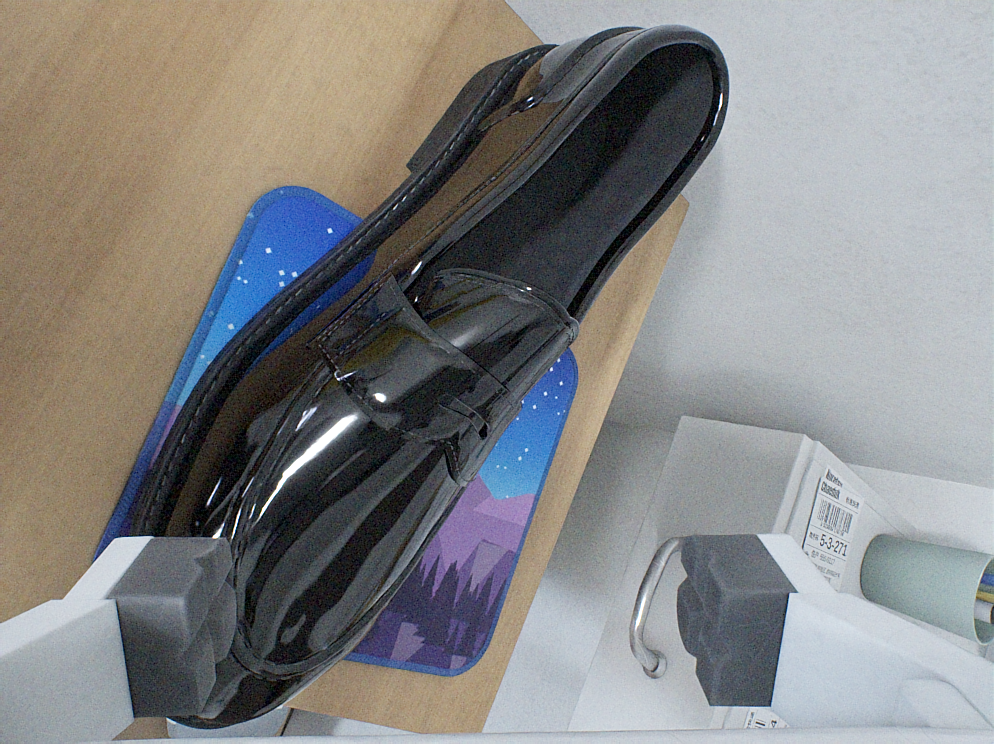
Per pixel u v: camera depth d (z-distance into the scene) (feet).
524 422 1.166
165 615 0.302
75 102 0.761
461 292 0.773
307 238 0.918
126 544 0.336
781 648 0.318
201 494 0.758
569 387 1.222
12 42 0.727
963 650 0.274
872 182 1.203
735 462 2.023
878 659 0.280
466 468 0.812
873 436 2.283
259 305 0.887
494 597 1.157
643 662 1.874
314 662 0.802
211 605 0.344
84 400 0.788
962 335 1.530
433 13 1.014
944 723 0.239
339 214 0.942
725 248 1.581
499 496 1.146
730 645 0.319
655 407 2.955
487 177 0.846
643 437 3.310
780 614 0.315
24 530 0.764
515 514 1.170
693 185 1.411
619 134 1.068
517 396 0.804
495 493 1.141
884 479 2.527
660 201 0.905
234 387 0.814
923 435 2.115
